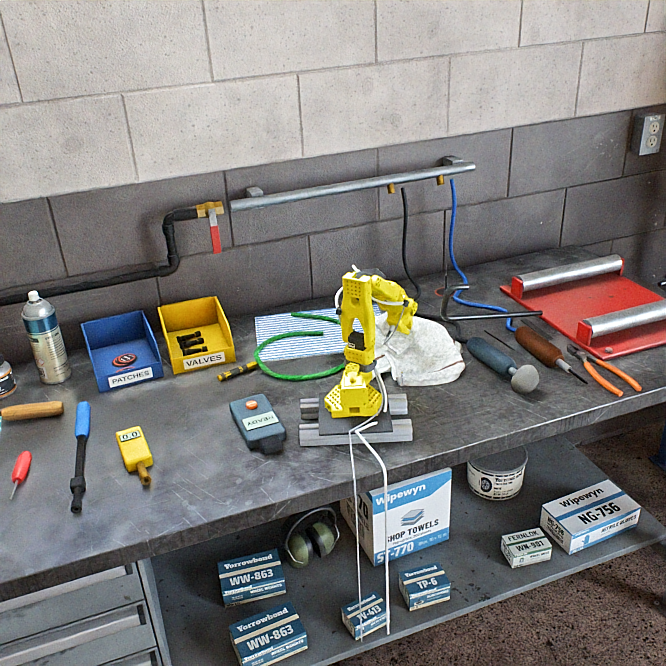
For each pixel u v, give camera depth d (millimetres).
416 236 1939
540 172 1992
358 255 1900
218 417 1406
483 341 1526
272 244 1795
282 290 1865
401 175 1762
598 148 2027
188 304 1706
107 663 1262
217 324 1748
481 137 1875
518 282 1749
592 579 2070
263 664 1631
